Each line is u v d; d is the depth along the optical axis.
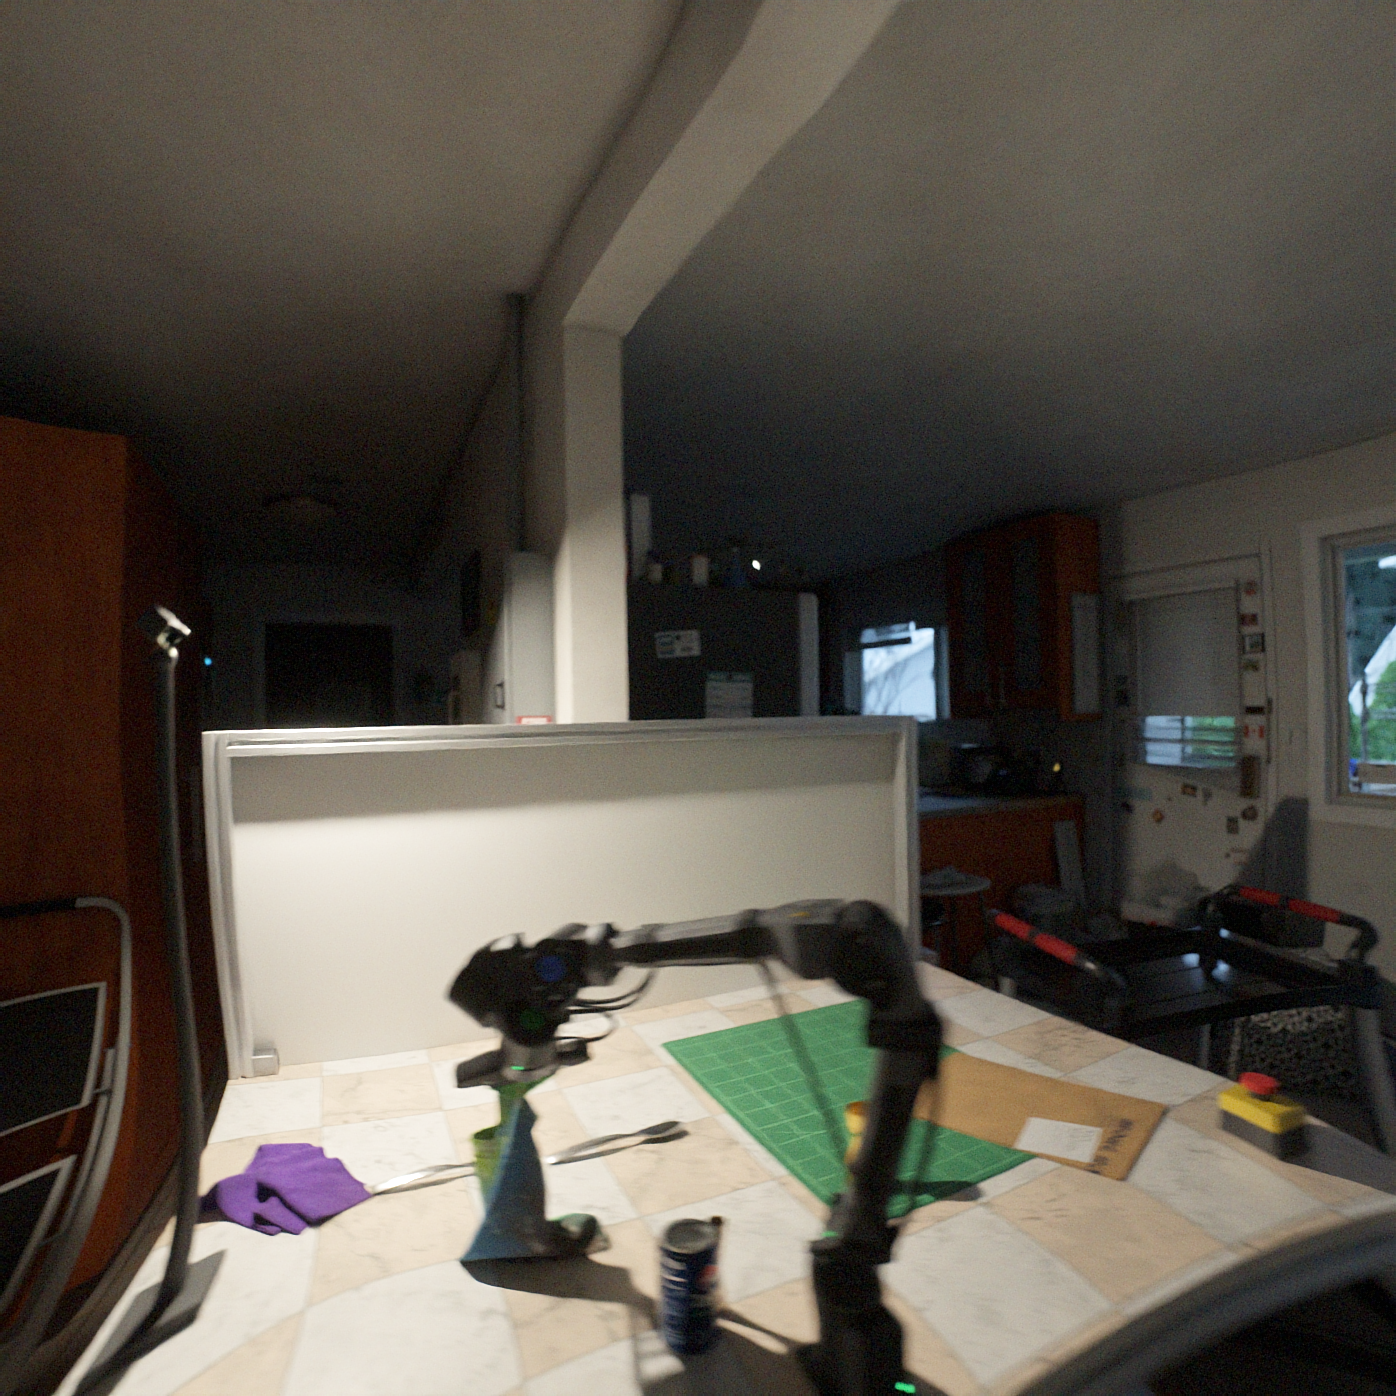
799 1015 1.479
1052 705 3.764
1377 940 1.513
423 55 1.053
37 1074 1.584
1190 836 3.435
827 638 5.813
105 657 1.718
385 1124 1.068
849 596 5.828
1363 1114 2.395
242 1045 1.174
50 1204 1.567
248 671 4.748
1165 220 1.438
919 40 1.040
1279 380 2.175
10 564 1.639
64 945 1.671
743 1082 1.214
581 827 1.475
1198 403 2.402
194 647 2.766
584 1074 1.253
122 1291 1.807
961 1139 1.016
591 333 1.570
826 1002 1.547
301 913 1.261
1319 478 2.841
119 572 1.732
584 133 1.223
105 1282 1.843
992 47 1.058
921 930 1.931
